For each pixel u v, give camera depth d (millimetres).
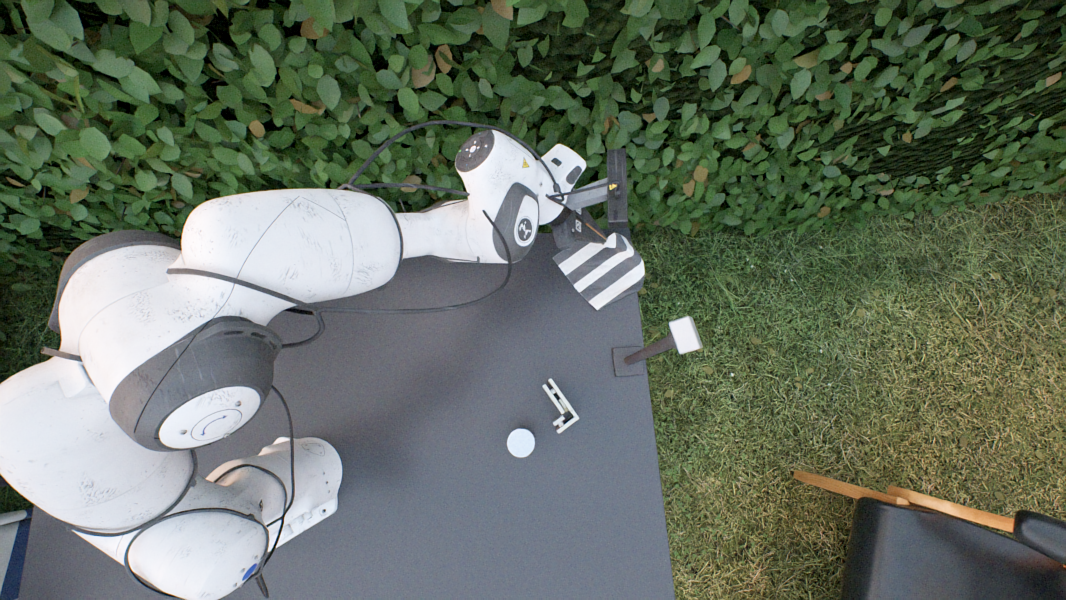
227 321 337
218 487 565
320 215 385
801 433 1571
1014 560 1061
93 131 766
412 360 919
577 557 836
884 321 1649
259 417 895
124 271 351
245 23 650
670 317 1661
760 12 743
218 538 506
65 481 351
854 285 1681
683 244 1729
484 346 925
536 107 902
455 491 863
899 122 1080
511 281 956
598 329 932
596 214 1418
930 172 1339
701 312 1669
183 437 328
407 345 926
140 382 307
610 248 968
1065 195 1755
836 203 1451
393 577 830
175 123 835
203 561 491
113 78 792
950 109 1030
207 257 338
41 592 827
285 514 695
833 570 1475
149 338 322
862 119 1029
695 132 1024
